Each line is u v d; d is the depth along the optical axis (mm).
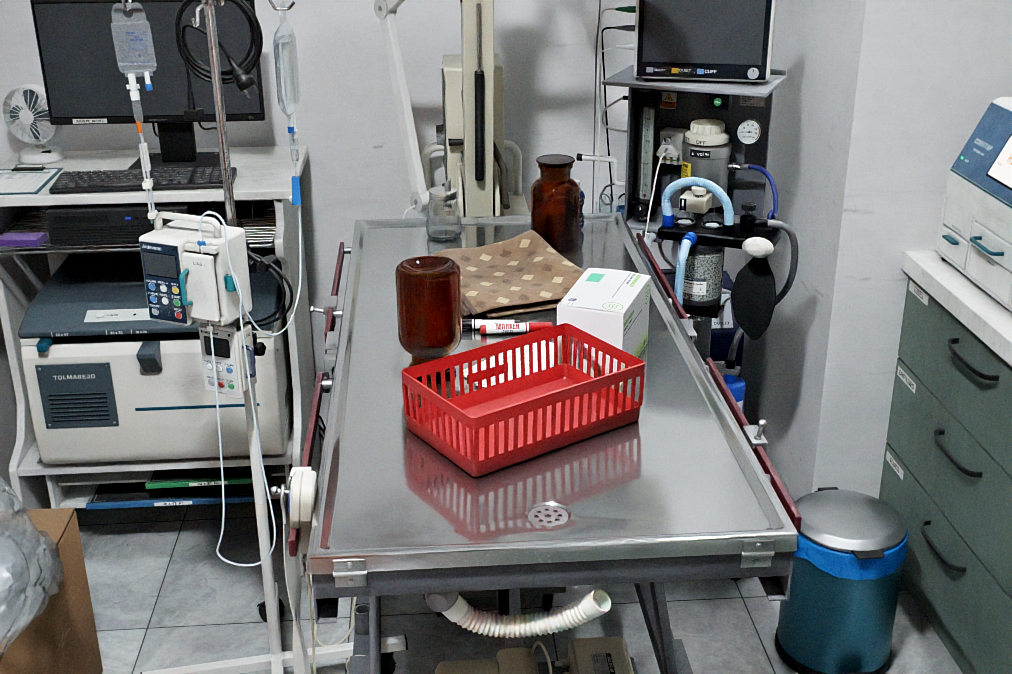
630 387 1954
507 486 1666
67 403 2980
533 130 3417
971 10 2601
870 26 2599
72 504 3217
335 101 3343
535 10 3285
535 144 3434
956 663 2794
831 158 2826
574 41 3326
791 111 3119
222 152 2233
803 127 3025
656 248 3587
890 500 2999
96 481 3197
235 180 3021
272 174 3071
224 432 3050
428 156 3332
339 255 2635
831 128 2820
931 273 2669
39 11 2921
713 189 2645
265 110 3339
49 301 3017
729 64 2697
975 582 2546
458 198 2964
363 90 3337
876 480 3061
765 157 2851
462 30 2726
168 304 2229
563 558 1515
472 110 2806
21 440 3154
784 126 3183
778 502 1599
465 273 2385
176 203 2950
